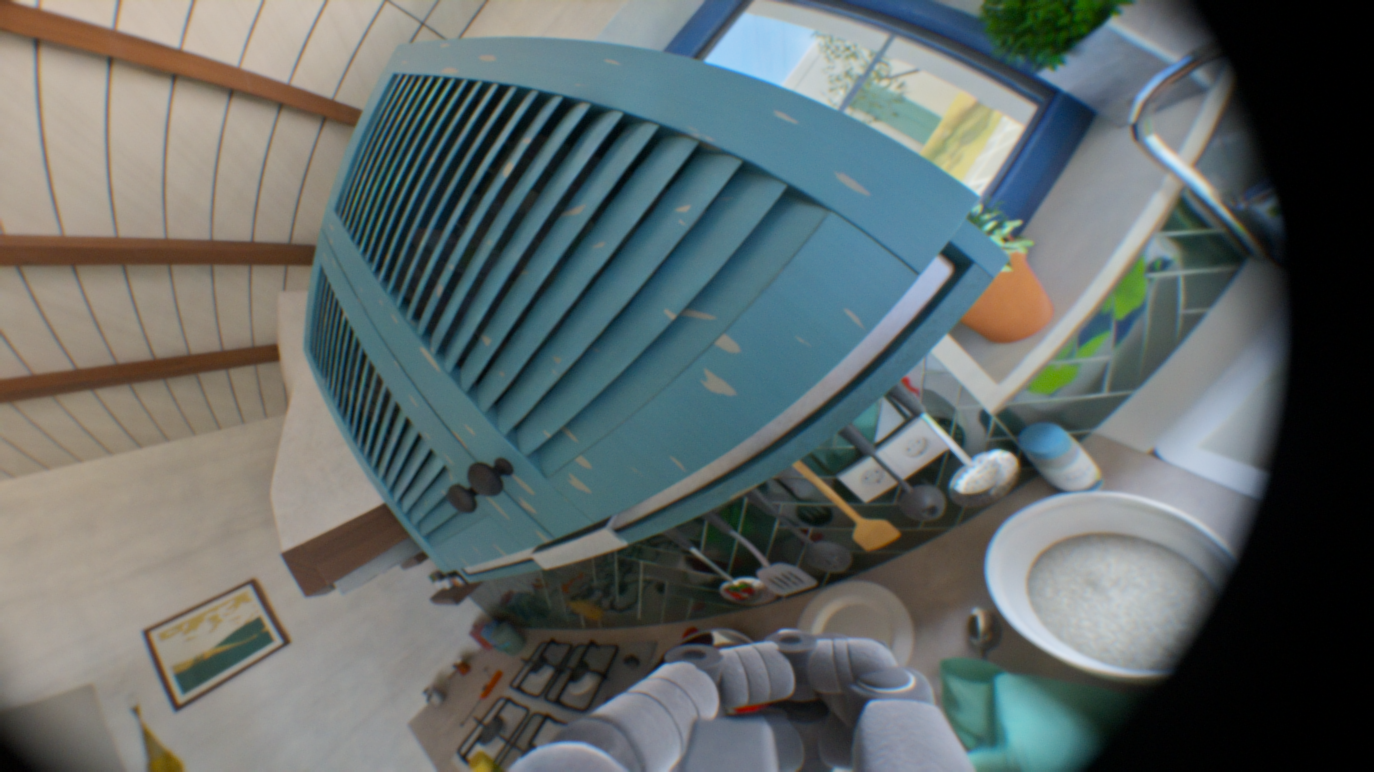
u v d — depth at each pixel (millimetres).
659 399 147
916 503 188
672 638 405
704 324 137
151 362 544
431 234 430
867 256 87
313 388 638
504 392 631
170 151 338
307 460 428
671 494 171
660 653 378
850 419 109
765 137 102
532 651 614
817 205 99
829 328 100
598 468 170
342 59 485
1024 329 156
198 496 668
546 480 195
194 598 385
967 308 72
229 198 534
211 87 319
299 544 281
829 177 91
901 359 94
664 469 147
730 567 390
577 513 183
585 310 177
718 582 399
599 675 371
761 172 110
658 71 121
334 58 469
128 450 554
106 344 401
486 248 203
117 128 218
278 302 876
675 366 144
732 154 113
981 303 193
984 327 205
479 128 472
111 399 456
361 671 496
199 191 454
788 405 112
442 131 429
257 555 658
